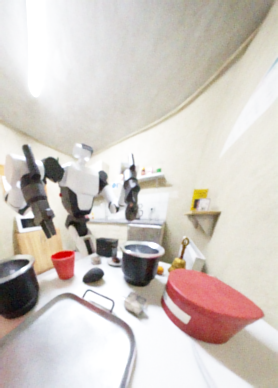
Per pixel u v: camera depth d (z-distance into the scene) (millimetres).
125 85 906
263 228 244
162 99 1014
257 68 575
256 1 766
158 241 1346
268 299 203
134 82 890
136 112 1149
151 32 725
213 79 930
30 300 240
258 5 777
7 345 166
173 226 1589
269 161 292
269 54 536
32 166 268
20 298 214
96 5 659
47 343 180
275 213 234
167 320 219
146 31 720
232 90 766
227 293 170
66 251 440
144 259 282
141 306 232
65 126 1347
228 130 582
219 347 151
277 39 536
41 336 192
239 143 442
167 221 1631
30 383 123
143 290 325
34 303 269
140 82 892
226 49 850
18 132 1305
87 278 361
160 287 333
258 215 264
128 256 312
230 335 144
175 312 201
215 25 767
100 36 715
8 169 268
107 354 165
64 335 198
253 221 271
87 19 681
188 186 1278
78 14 673
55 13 676
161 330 199
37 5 648
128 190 461
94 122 1311
